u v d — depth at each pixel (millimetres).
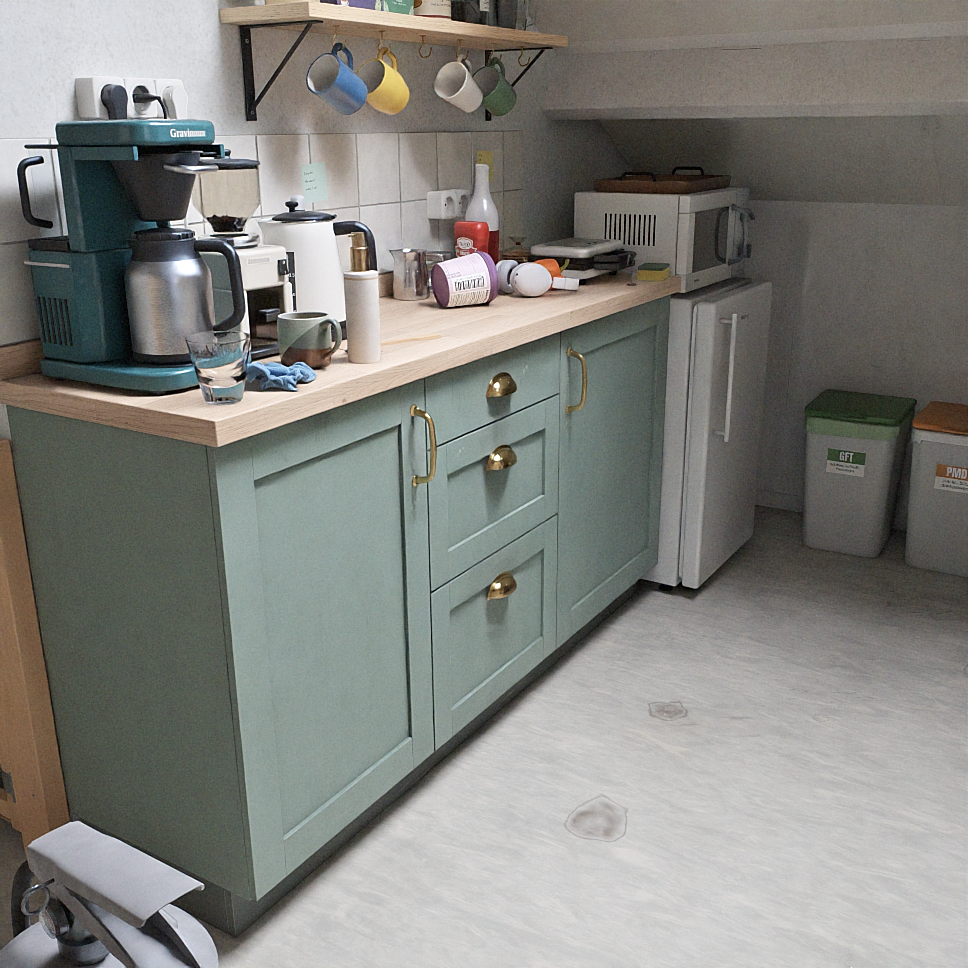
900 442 3179
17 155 1602
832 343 3423
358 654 1815
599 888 1851
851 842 1963
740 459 3074
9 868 1914
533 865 1910
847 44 2527
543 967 1678
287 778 1704
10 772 1905
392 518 1835
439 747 2088
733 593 3011
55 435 1614
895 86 2444
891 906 1802
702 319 2710
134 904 737
